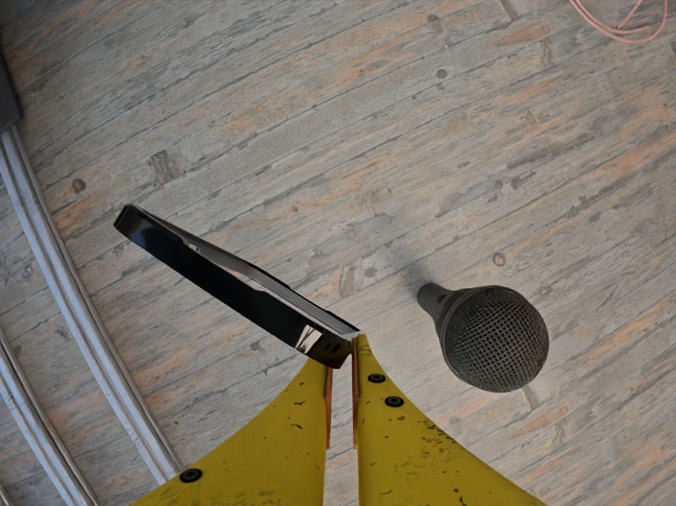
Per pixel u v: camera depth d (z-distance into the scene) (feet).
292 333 0.408
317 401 0.386
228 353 1.265
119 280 1.242
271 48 1.218
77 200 1.224
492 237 1.270
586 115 1.258
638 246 1.289
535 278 1.282
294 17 1.214
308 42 1.220
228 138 1.230
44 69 1.195
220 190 1.237
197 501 0.270
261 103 1.227
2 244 1.223
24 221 1.156
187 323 1.256
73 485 1.208
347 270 1.262
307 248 1.255
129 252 1.239
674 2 1.245
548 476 1.324
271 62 1.220
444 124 1.247
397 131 1.244
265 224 1.247
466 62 1.238
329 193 1.248
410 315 1.276
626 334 1.304
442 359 1.287
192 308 1.254
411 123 1.244
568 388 1.307
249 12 1.209
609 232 1.282
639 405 1.322
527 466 1.319
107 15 1.193
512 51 1.240
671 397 1.326
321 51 1.223
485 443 1.308
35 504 1.275
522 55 1.241
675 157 1.276
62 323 1.244
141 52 1.205
